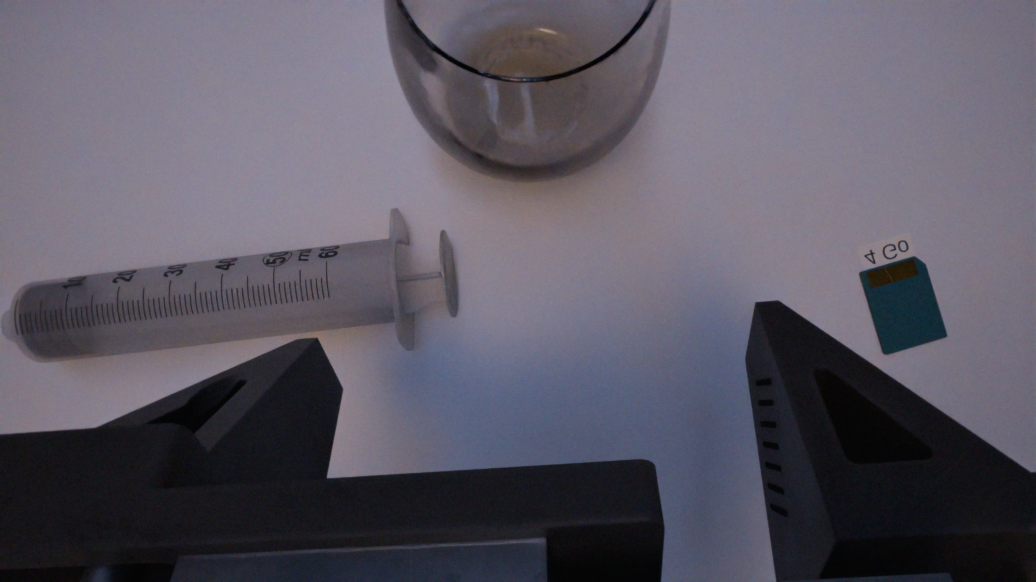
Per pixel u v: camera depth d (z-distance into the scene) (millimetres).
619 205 259
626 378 258
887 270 254
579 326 259
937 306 254
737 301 258
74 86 264
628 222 259
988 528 88
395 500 73
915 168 258
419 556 72
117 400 261
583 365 258
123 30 264
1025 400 255
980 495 92
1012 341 256
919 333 254
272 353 123
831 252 257
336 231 261
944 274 257
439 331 259
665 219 259
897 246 256
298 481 77
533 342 259
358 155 261
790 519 111
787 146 259
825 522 94
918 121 258
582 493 71
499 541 72
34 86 264
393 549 72
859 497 93
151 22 264
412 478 75
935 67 258
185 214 262
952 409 255
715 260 258
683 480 257
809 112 259
